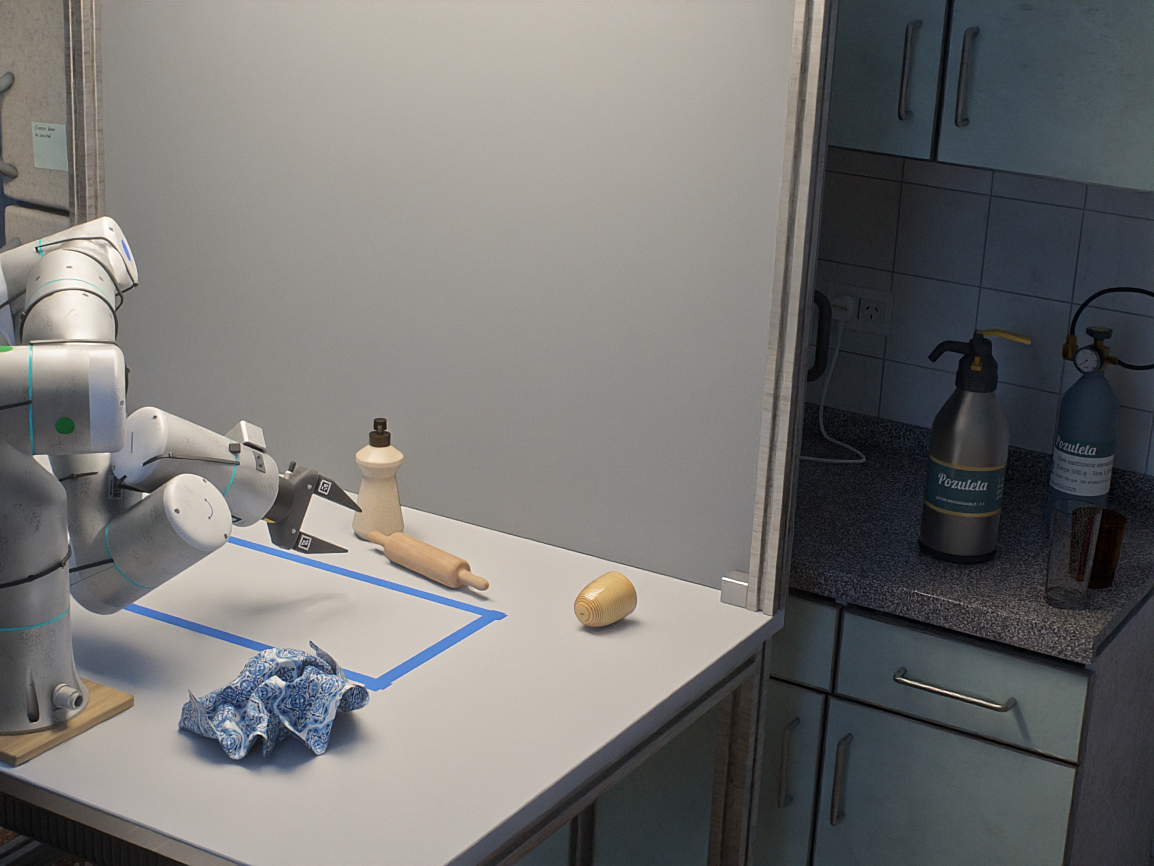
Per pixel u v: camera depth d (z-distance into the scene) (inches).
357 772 86.19
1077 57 105.51
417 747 88.65
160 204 121.49
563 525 111.84
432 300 112.72
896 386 130.14
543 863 126.20
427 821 82.47
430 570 106.10
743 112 99.98
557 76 104.99
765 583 104.20
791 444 101.94
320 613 102.08
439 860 79.58
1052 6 105.55
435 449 115.19
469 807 83.75
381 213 113.07
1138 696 115.36
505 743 89.41
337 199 114.44
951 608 107.15
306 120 114.21
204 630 99.40
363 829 81.61
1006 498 123.00
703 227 102.72
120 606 95.44
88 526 94.62
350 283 115.44
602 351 107.71
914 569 111.07
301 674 90.06
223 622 100.45
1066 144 106.94
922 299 127.72
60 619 87.59
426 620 101.87
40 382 83.52
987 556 112.27
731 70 99.76
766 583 104.11
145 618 100.46
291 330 118.58
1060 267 122.46
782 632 114.01
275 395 120.47
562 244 107.36
